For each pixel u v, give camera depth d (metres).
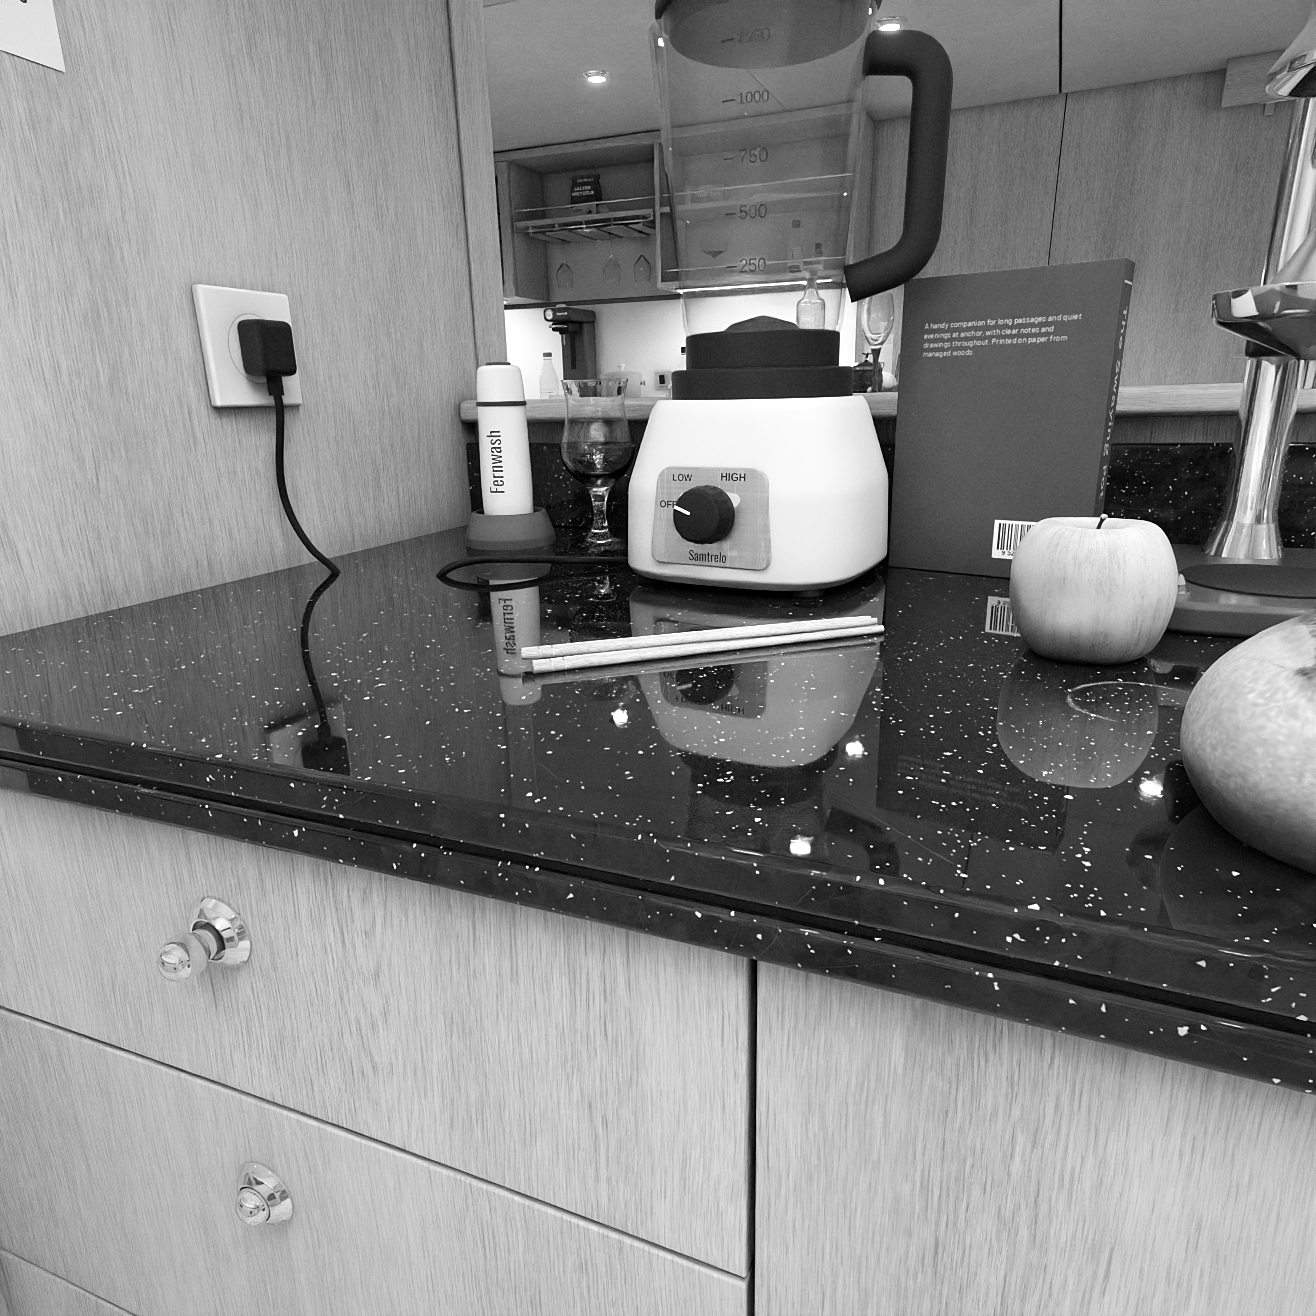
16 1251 0.575
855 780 0.321
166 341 0.631
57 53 0.551
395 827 0.327
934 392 0.642
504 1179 0.378
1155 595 0.424
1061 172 3.048
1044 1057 0.268
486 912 0.341
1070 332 0.583
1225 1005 0.231
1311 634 0.263
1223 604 0.484
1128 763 0.331
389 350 0.837
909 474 0.666
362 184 0.788
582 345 3.740
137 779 0.383
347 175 0.771
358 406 0.806
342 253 0.773
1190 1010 0.234
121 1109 0.483
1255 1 2.323
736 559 0.592
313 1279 0.454
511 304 3.948
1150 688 0.410
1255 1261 0.260
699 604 0.587
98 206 0.581
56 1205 0.539
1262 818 0.256
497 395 0.788
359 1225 0.427
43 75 0.546
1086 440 0.593
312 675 0.456
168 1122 0.468
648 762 0.340
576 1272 0.376
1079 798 0.304
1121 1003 0.239
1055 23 2.402
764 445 0.576
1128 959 0.235
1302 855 0.253
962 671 0.440
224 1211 0.470
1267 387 0.578
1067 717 0.377
